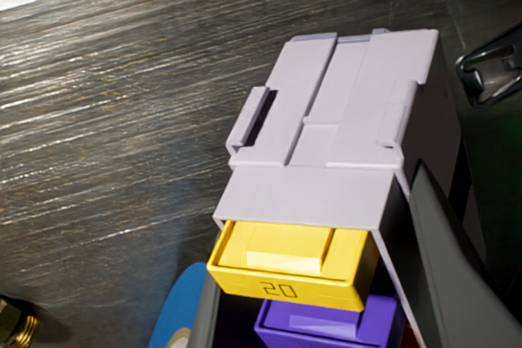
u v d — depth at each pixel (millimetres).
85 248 276
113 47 230
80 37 226
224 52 238
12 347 277
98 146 251
